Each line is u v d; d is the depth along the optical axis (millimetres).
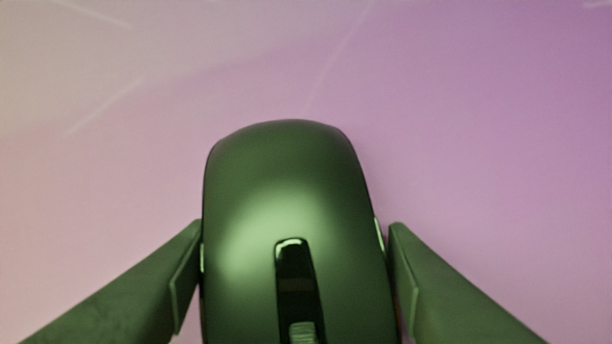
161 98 193
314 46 203
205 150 185
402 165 184
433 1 212
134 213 176
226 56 200
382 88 196
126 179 180
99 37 203
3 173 180
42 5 208
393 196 179
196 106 192
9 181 179
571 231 176
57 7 208
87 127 188
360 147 186
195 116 190
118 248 171
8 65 197
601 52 204
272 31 205
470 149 187
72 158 183
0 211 175
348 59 201
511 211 178
